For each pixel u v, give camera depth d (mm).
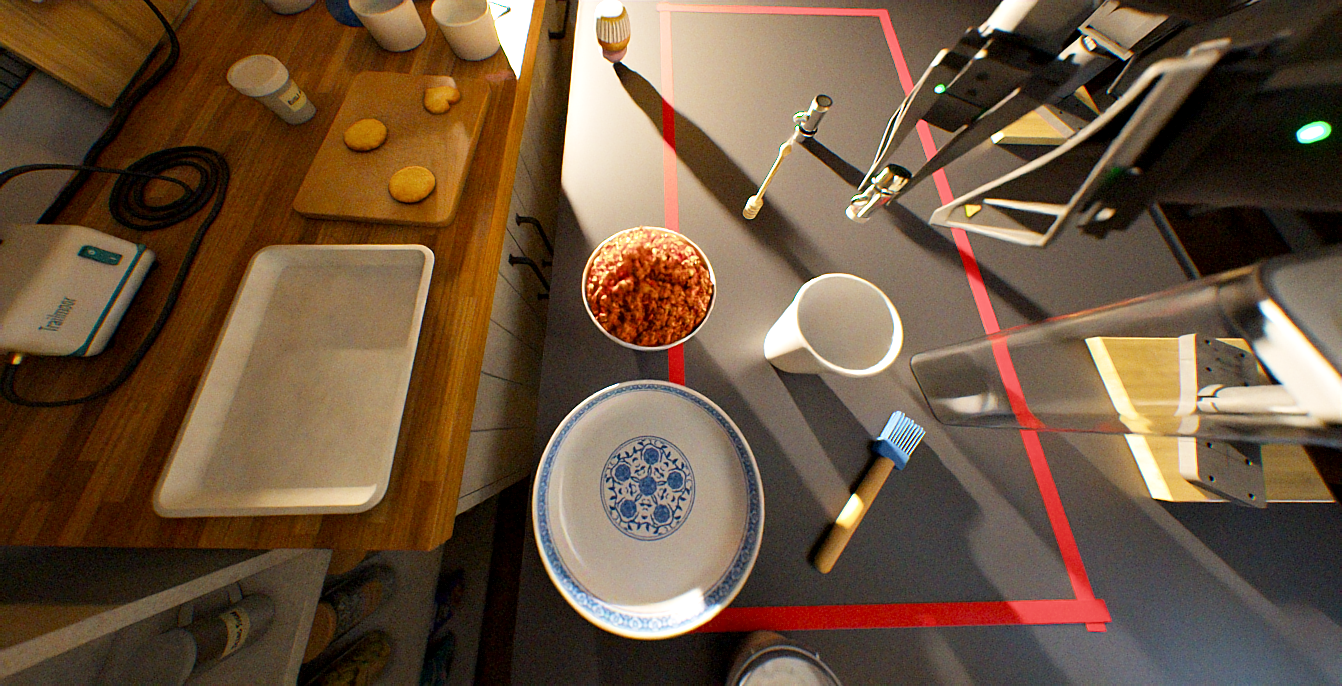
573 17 1107
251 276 327
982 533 310
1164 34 374
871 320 273
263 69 370
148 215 366
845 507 309
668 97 485
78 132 426
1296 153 141
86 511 273
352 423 299
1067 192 195
